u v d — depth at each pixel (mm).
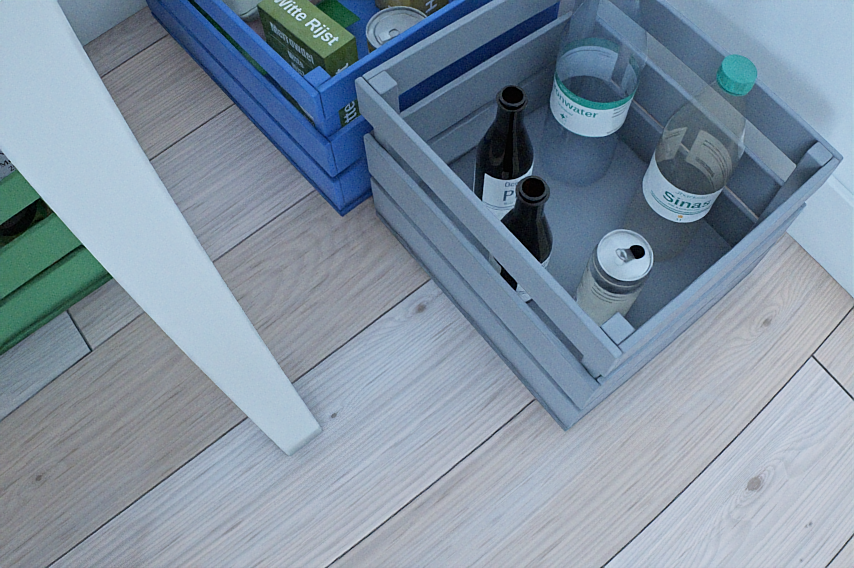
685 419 771
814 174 607
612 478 748
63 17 224
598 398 710
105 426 781
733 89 585
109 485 753
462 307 809
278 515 740
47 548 723
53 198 280
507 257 606
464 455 763
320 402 790
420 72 698
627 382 790
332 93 687
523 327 678
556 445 765
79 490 751
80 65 243
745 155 722
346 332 822
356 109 846
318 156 788
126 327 829
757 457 750
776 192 713
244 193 899
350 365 806
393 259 857
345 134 754
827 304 821
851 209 742
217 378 507
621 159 895
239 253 865
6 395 796
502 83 815
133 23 1026
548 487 747
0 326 777
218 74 922
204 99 961
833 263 818
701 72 703
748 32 732
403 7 861
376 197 830
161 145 932
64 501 745
